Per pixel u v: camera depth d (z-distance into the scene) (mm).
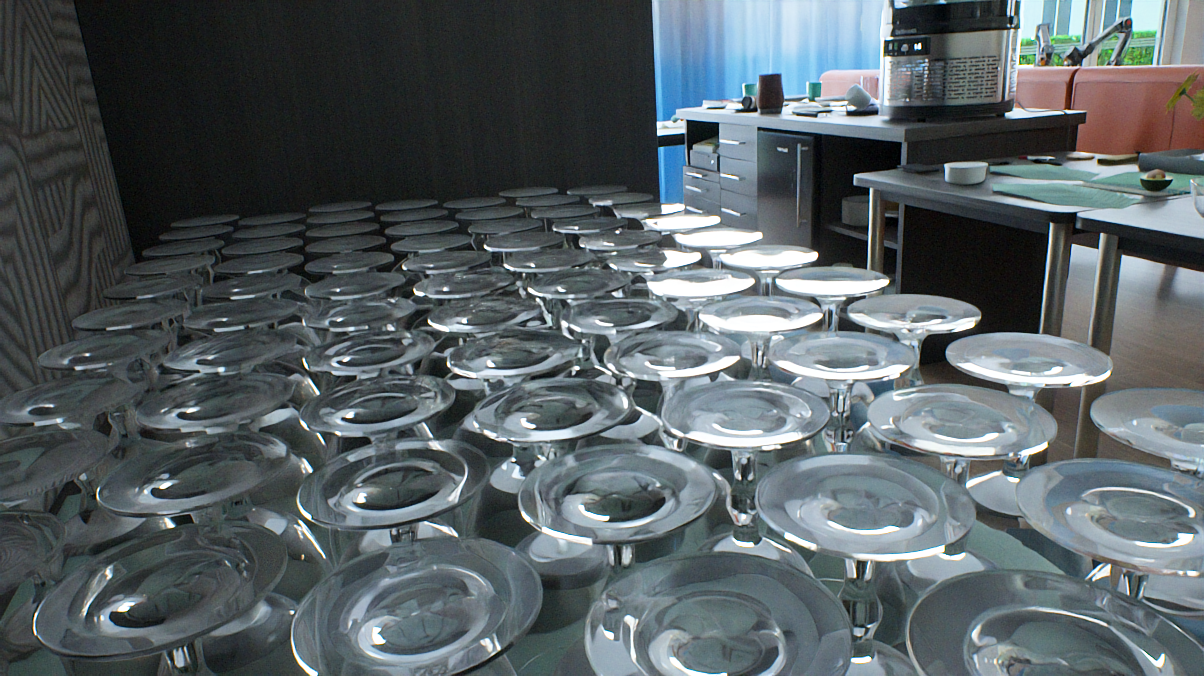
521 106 989
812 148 3471
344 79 922
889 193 2750
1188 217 1903
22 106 638
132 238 901
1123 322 3545
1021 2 2987
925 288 3118
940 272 3119
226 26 874
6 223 571
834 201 3535
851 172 3522
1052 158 2880
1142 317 3592
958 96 2998
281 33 891
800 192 3609
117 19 843
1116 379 2974
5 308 547
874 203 2816
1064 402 2815
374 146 951
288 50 898
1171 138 3529
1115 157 2746
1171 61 8371
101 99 857
